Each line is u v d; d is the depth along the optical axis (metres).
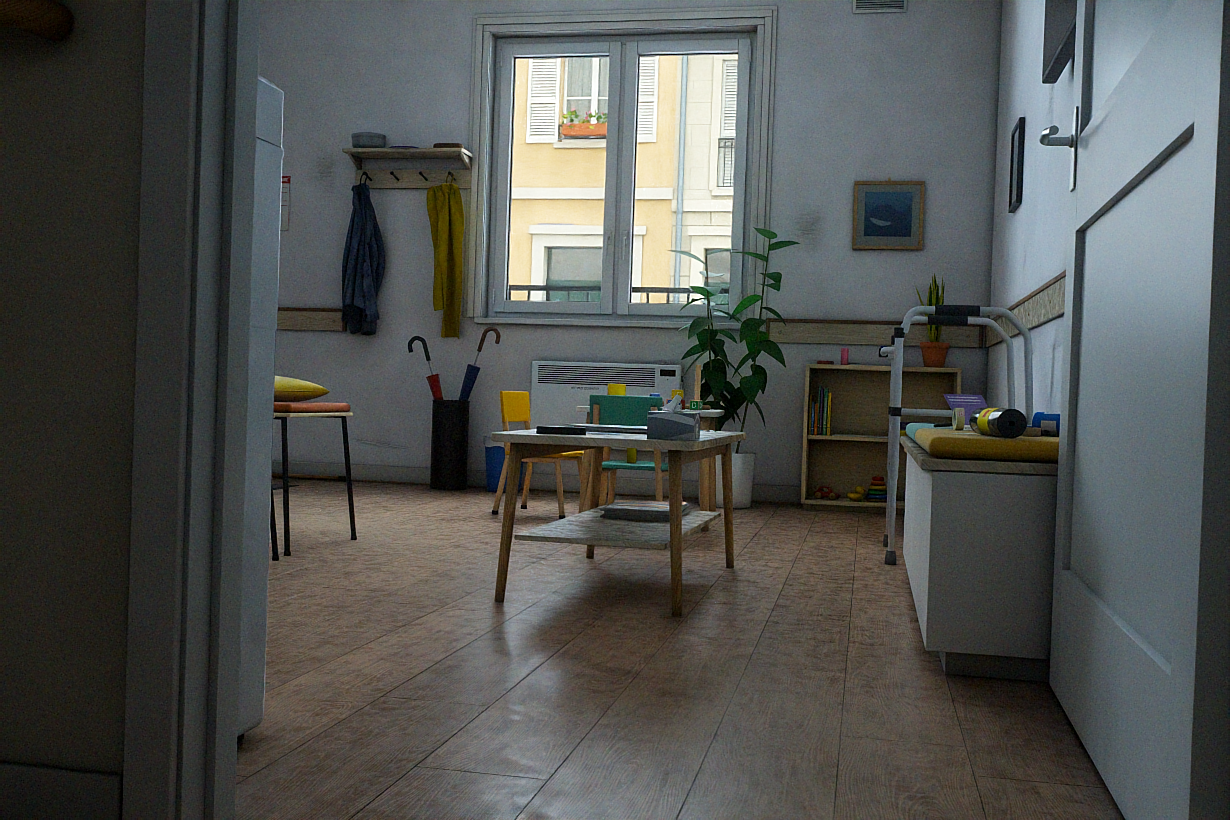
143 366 1.334
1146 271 1.637
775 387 6.174
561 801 1.586
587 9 6.356
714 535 4.667
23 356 1.379
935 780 1.730
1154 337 1.570
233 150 1.377
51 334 1.371
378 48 6.591
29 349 1.377
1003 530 2.355
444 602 3.015
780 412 6.170
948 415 3.972
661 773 1.718
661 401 4.384
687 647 2.580
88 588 1.364
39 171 1.373
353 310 6.504
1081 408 2.148
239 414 1.435
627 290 6.398
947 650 2.378
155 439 1.332
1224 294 1.240
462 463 6.314
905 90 6.034
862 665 2.465
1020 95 5.006
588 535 3.066
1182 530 1.323
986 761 1.831
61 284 1.368
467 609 2.931
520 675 2.275
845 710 2.103
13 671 1.384
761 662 2.460
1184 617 1.300
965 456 2.385
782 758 1.809
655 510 3.480
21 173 1.377
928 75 6.011
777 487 6.164
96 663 1.363
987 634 2.363
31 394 1.377
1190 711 1.260
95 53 1.357
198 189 1.334
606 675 2.299
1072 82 3.662
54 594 1.373
